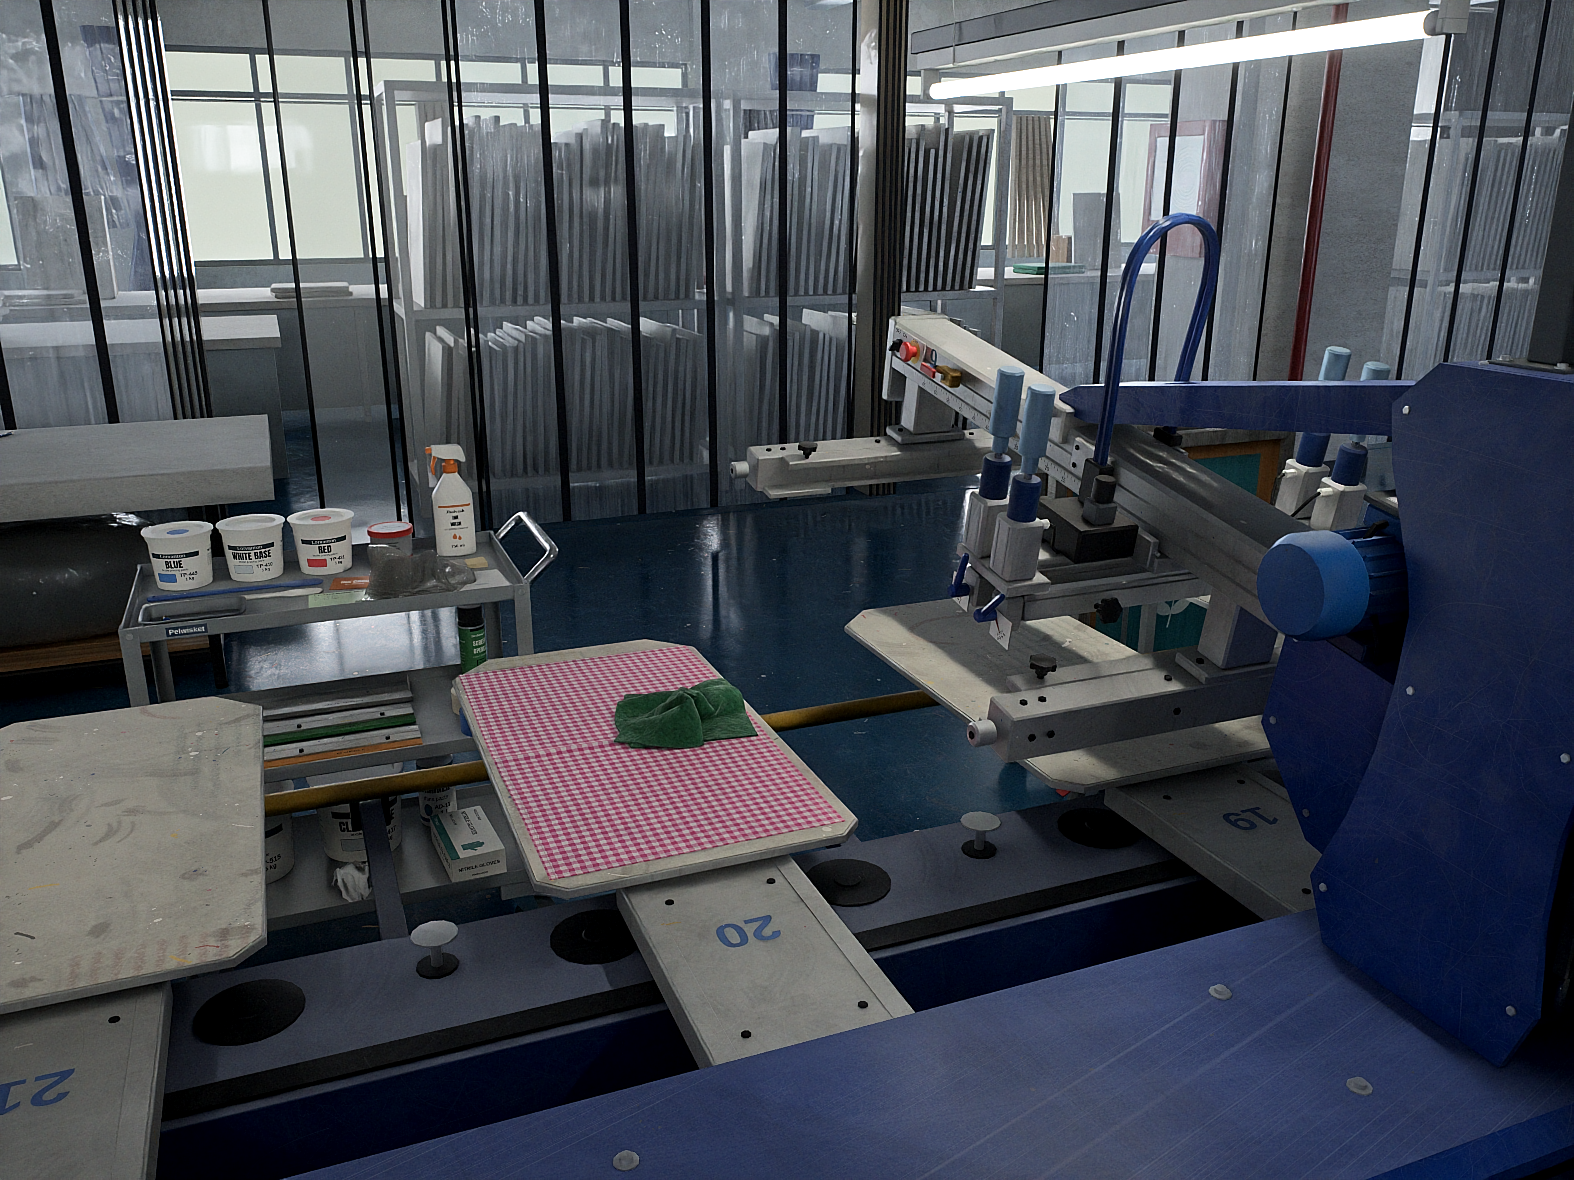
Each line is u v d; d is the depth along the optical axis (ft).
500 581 9.310
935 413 8.470
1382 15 22.531
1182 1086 4.007
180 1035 4.785
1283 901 5.330
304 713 9.718
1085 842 6.162
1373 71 22.799
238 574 9.298
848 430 21.969
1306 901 5.330
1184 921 5.887
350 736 9.239
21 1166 3.895
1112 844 6.142
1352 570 4.503
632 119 19.137
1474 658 4.208
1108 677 5.883
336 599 8.918
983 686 7.375
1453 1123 3.848
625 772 6.292
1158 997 4.445
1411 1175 3.675
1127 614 11.595
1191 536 5.877
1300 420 5.193
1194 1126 3.837
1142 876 5.843
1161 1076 4.052
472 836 9.819
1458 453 4.325
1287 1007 4.391
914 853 6.084
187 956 4.798
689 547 20.479
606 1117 3.875
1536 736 3.990
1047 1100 3.946
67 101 16.417
